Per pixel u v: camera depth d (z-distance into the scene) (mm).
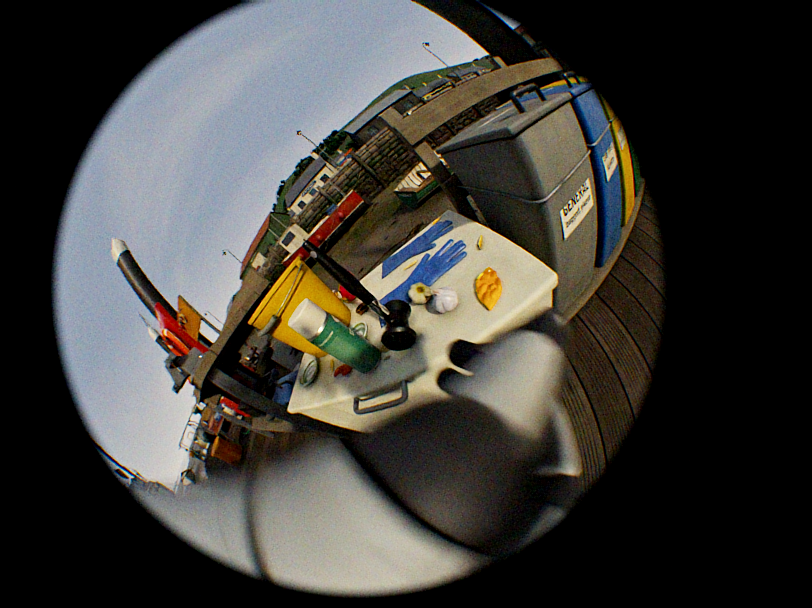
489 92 269
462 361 95
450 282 338
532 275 191
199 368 379
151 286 1617
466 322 252
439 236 475
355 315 559
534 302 178
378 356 344
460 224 434
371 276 668
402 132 452
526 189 211
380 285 566
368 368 332
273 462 960
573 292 310
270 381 2546
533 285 182
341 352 306
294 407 445
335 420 497
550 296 183
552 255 259
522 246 383
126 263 1185
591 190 124
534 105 94
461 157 350
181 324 1163
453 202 601
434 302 293
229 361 1047
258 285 787
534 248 318
